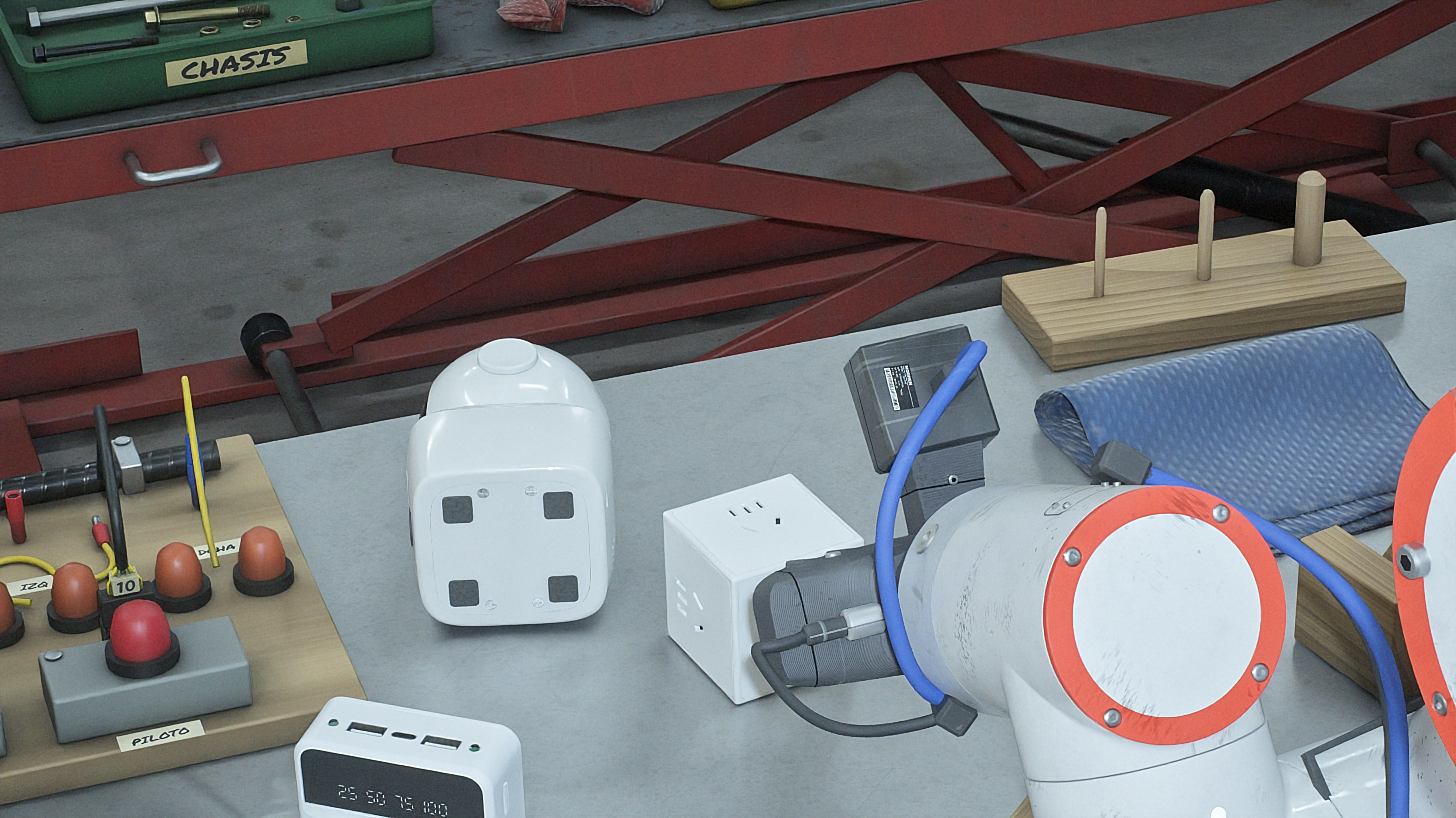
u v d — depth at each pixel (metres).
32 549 1.550
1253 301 1.713
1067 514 1.090
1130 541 1.076
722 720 1.450
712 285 3.546
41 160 2.685
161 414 3.382
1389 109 3.749
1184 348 1.709
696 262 3.559
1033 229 3.103
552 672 1.484
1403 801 1.103
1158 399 1.623
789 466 1.624
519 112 2.798
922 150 3.870
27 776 1.408
